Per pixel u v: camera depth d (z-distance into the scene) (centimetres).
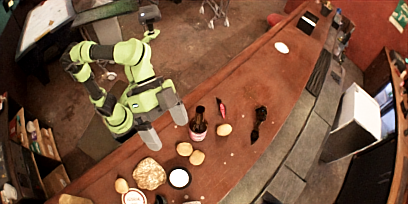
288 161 77.3
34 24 154.7
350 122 93.4
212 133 60.1
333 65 131.1
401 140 62.5
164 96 28.4
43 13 174.4
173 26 271.4
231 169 51.9
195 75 210.6
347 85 221.6
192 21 283.7
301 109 71.1
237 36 266.4
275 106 68.8
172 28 267.8
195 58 228.6
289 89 75.1
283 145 60.1
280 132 63.8
